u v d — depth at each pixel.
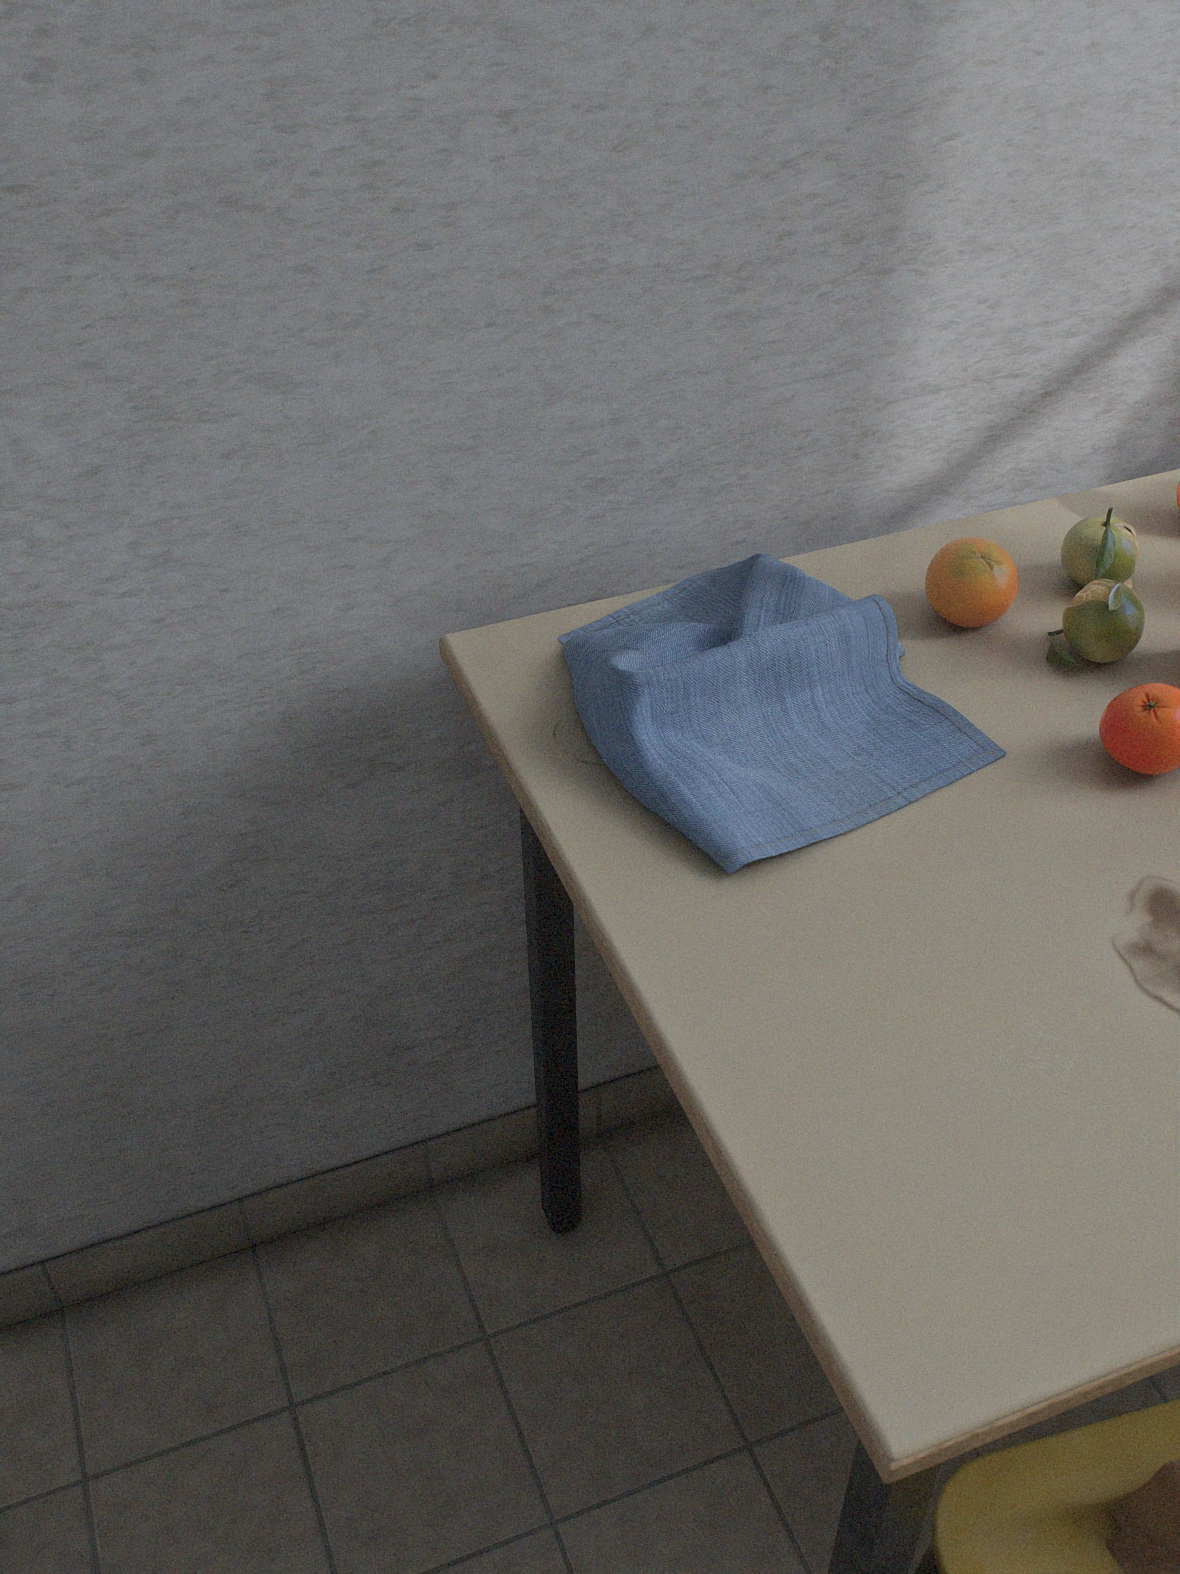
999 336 1.247
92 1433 1.471
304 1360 1.525
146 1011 1.366
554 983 1.366
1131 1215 0.778
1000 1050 0.860
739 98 1.040
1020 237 1.194
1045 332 1.262
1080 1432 0.995
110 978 1.326
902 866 0.975
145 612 1.118
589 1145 1.718
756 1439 1.459
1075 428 1.340
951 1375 0.714
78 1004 1.331
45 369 0.982
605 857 0.984
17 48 0.865
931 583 1.157
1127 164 1.188
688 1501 1.415
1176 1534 0.922
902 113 1.091
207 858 1.283
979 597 1.137
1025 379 1.285
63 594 1.085
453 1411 1.483
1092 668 1.133
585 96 1.001
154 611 1.120
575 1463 1.443
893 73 1.070
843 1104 0.833
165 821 1.243
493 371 1.100
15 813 1.185
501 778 1.349
